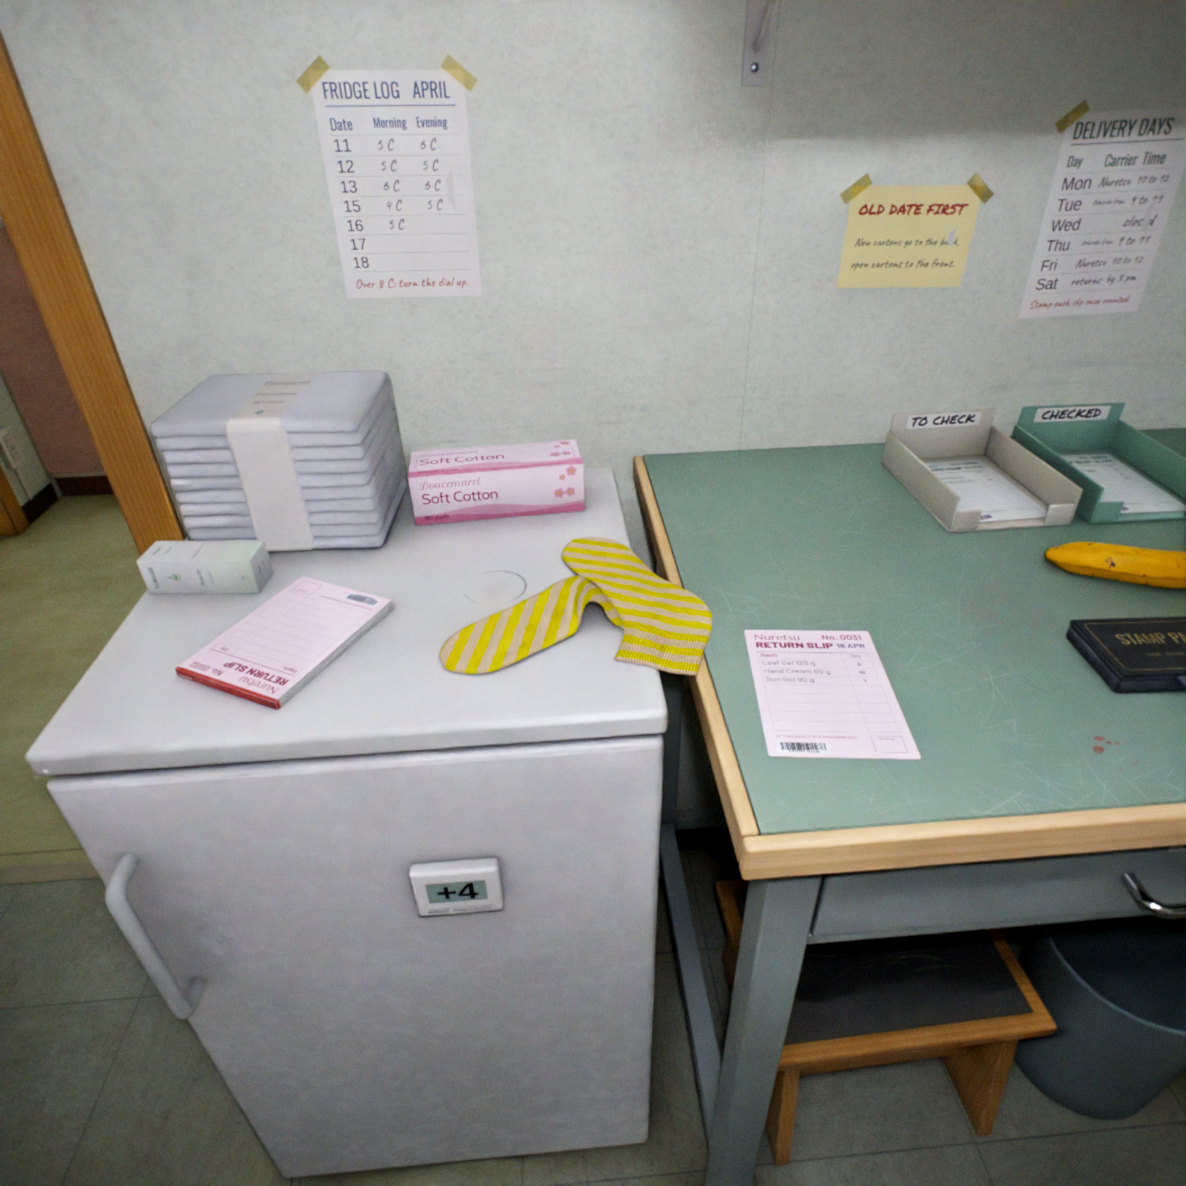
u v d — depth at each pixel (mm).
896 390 964
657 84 766
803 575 731
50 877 1399
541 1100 906
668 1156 1021
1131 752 535
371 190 796
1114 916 613
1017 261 888
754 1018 648
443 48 736
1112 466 906
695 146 798
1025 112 804
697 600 696
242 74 735
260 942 694
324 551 787
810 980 972
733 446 990
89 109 741
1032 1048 1059
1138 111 811
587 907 703
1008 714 569
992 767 526
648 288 873
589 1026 821
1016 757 533
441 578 740
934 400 976
